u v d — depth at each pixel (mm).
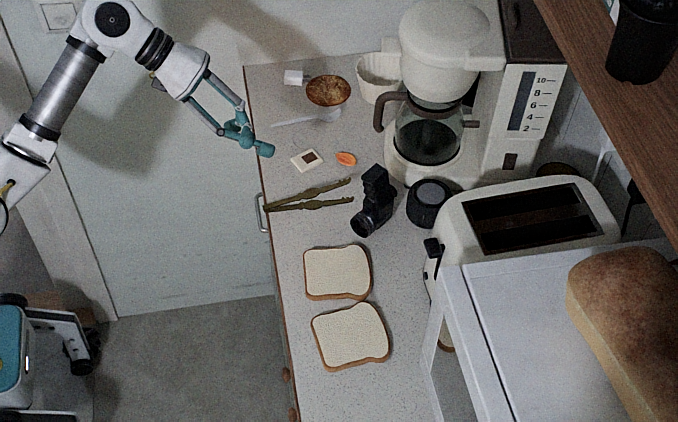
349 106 1586
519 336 942
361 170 1475
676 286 847
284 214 1405
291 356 1224
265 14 1576
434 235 1206
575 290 880
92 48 1160
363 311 1261
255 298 2355
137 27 1104
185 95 1156
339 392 1186
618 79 917
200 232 2073
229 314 2318
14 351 1787
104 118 1714
